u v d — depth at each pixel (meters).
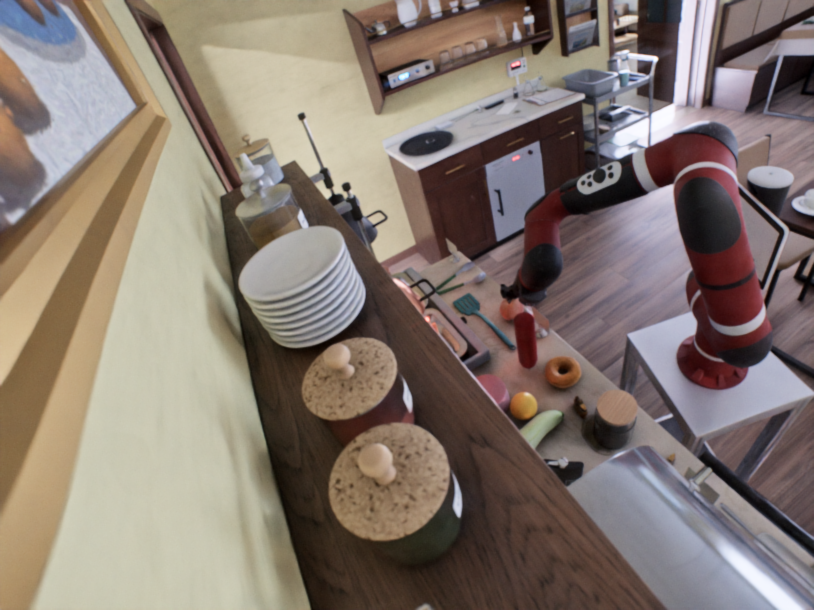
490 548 0.310
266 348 0.572
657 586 0.393
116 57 0.520
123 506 0.176
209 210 0.851
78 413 0.135
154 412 0.251
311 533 0.356
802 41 3.128
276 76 2.280
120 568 0.154
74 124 0.309
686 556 0.411
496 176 2.735
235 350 0.532
